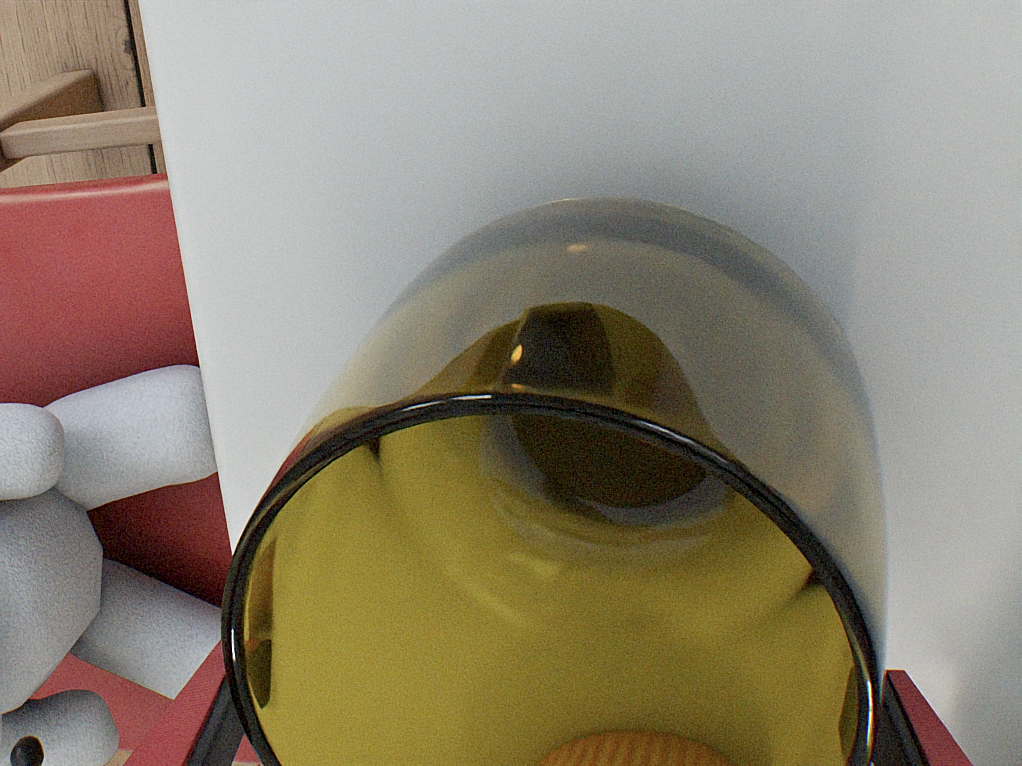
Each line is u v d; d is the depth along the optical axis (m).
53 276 0.576
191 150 0.245
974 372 0.204
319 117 0.234
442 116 0.226
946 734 0.150
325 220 0.239
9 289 0.587
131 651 0.561
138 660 0.561
